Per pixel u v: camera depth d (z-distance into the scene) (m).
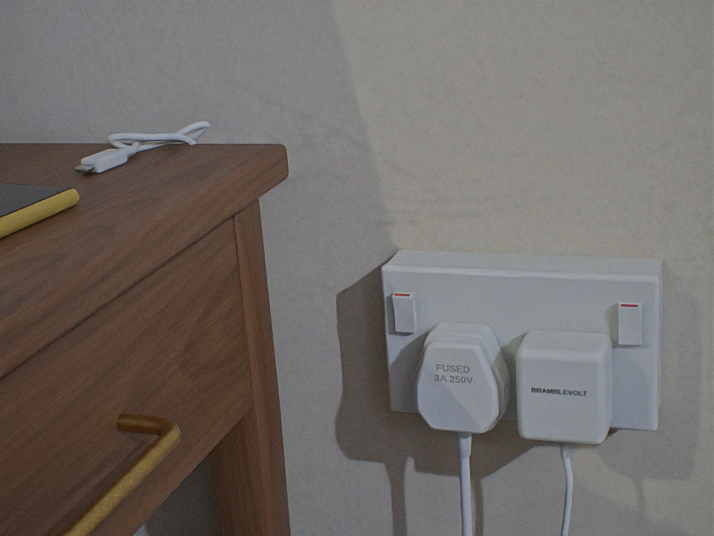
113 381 0.489
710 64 0.575
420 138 0.636
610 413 0.602
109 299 0.461
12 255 0.468
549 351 0.582
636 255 0.619
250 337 0.624
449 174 0.637
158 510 0.779
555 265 0.616
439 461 0.698
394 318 0.638
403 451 0.704
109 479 0.489
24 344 0.408
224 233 0.585
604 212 0.617
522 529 0.695
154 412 0.524
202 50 0.660
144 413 0.515
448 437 0.691
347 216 0.665
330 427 0.715
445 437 0.691
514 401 0.632
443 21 0.611
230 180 0.564
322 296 0.687
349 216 0.664
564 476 0.675
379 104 0.637
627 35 0.583
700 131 0.587
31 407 0.434
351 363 0.695
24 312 0.409
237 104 0.664
